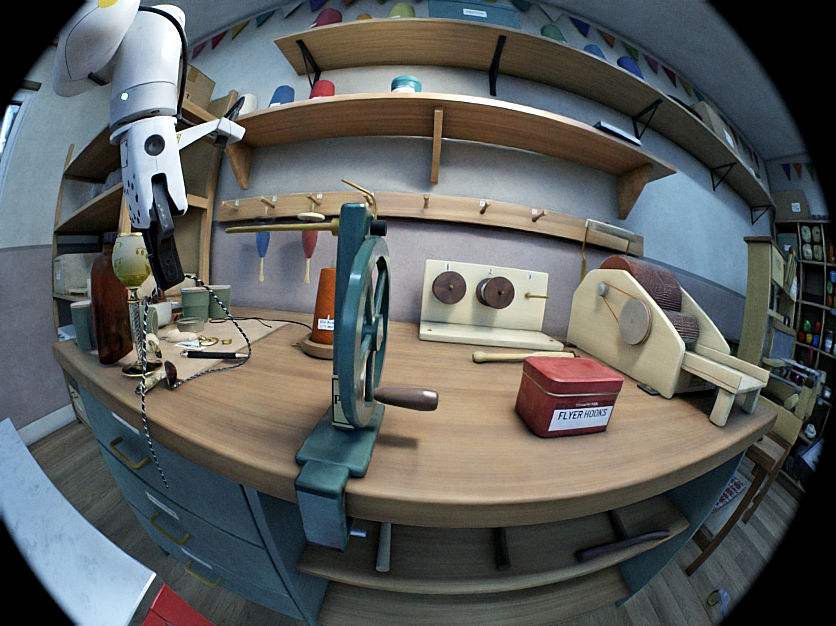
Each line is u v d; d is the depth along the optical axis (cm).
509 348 60.6
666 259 71.1
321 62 67.1
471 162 75.5
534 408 25.7
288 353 45.5
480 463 20.6
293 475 17.5
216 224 87.7
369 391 22.7
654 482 14.5
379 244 19.2
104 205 52.3
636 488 14.8
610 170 64.7
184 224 86.1
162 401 22.3
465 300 74.7
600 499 15.3
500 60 59.5
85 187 72.1
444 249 81.5
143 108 10.4
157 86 10.3
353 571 33.5
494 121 58.0
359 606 43.3
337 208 78.8
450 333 63.3
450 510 16.4
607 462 18.3
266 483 17.8
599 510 15.5
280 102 61.6
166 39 7.7
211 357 36.3
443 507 16.4
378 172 79.2
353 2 63.2
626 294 44.5
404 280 84.4
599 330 54.4
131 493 33.7
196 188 82.9
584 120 66.5
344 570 33.5
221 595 38.4
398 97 52.7
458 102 52.0
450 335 61.8
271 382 33.1
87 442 67.4
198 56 72.3
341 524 15.9
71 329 75.7
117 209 61.9
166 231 16.6
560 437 23.8
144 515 35.7
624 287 45.2
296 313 85.2
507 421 27.7
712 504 20.0
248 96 61.6
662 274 44.5
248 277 89.8
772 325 23.8
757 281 30.2
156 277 19.9
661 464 15.5
